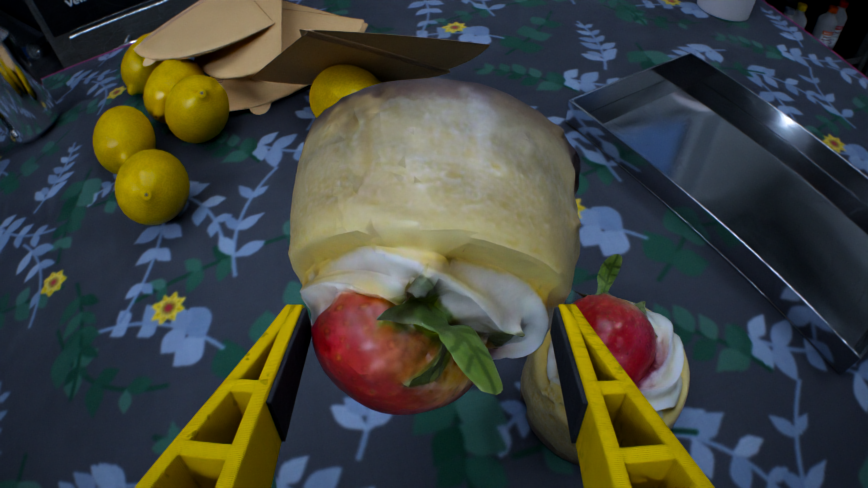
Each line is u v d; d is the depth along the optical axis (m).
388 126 0.102
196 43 0.393
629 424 0.086
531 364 0.220
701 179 0.323
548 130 0.112
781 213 0.299
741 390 0.231
